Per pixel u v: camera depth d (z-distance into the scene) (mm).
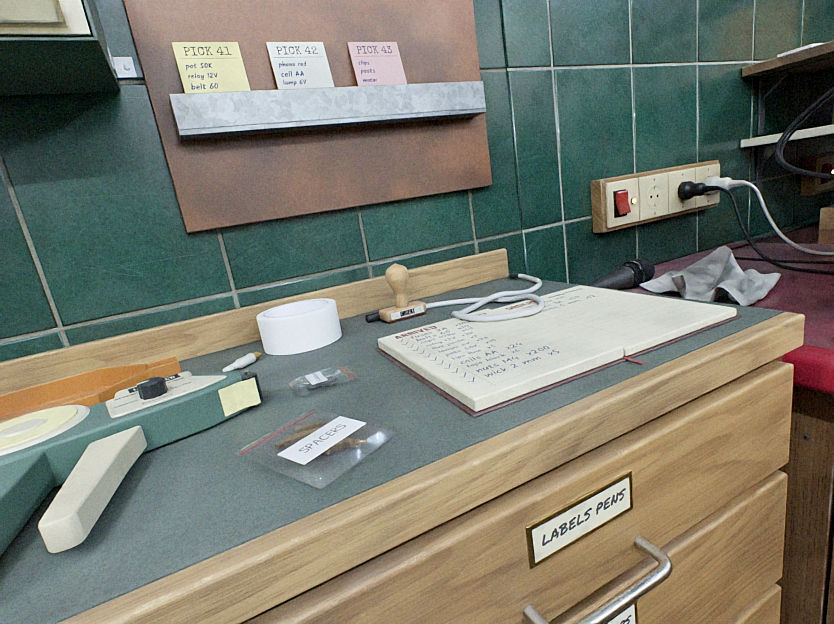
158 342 593
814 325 559
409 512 267
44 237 537
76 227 549
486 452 290
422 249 759
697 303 482
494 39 758
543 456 309
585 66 847
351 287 698
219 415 389
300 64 608
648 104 931
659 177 928
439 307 680
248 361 540
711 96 1013
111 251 568
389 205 721
